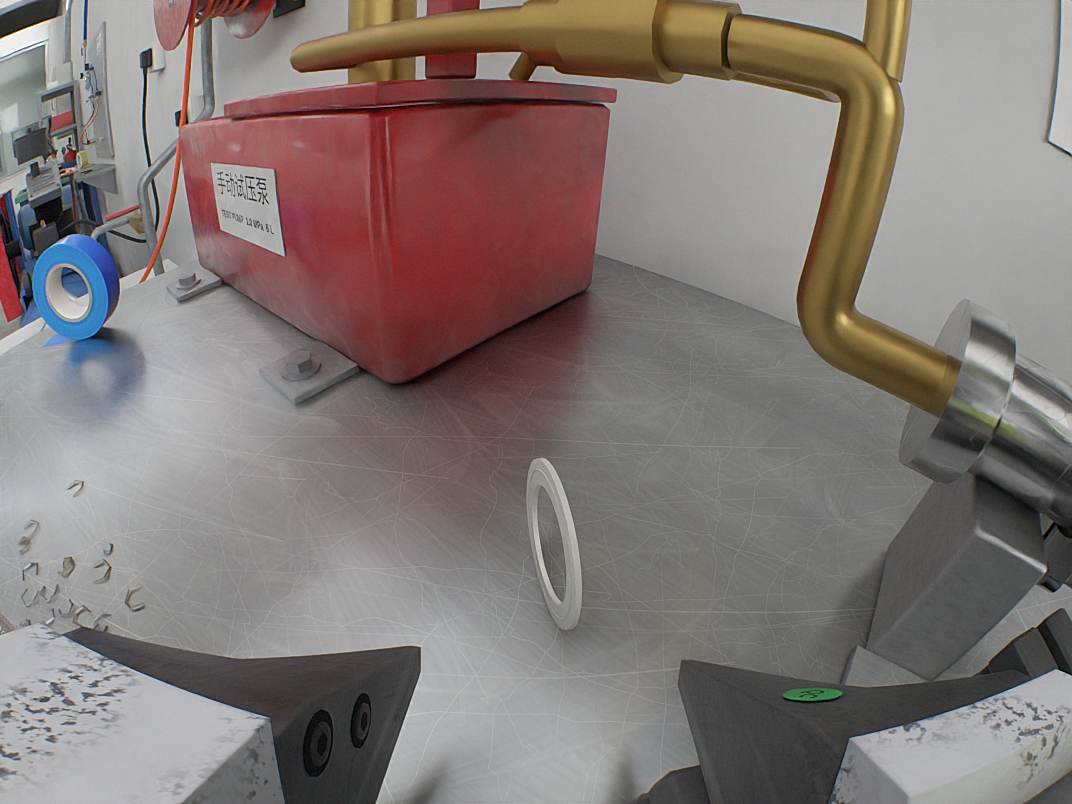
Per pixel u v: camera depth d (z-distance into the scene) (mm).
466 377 253
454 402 235
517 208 251
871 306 305
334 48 184
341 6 458
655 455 214
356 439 210
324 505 179
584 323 309
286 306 278
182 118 468
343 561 159
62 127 2140
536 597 155
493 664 135
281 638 133
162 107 966
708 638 145
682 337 304
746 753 56
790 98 272
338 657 72
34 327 698
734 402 251
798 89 164
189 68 428
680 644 143
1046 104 154
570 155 265
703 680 79
